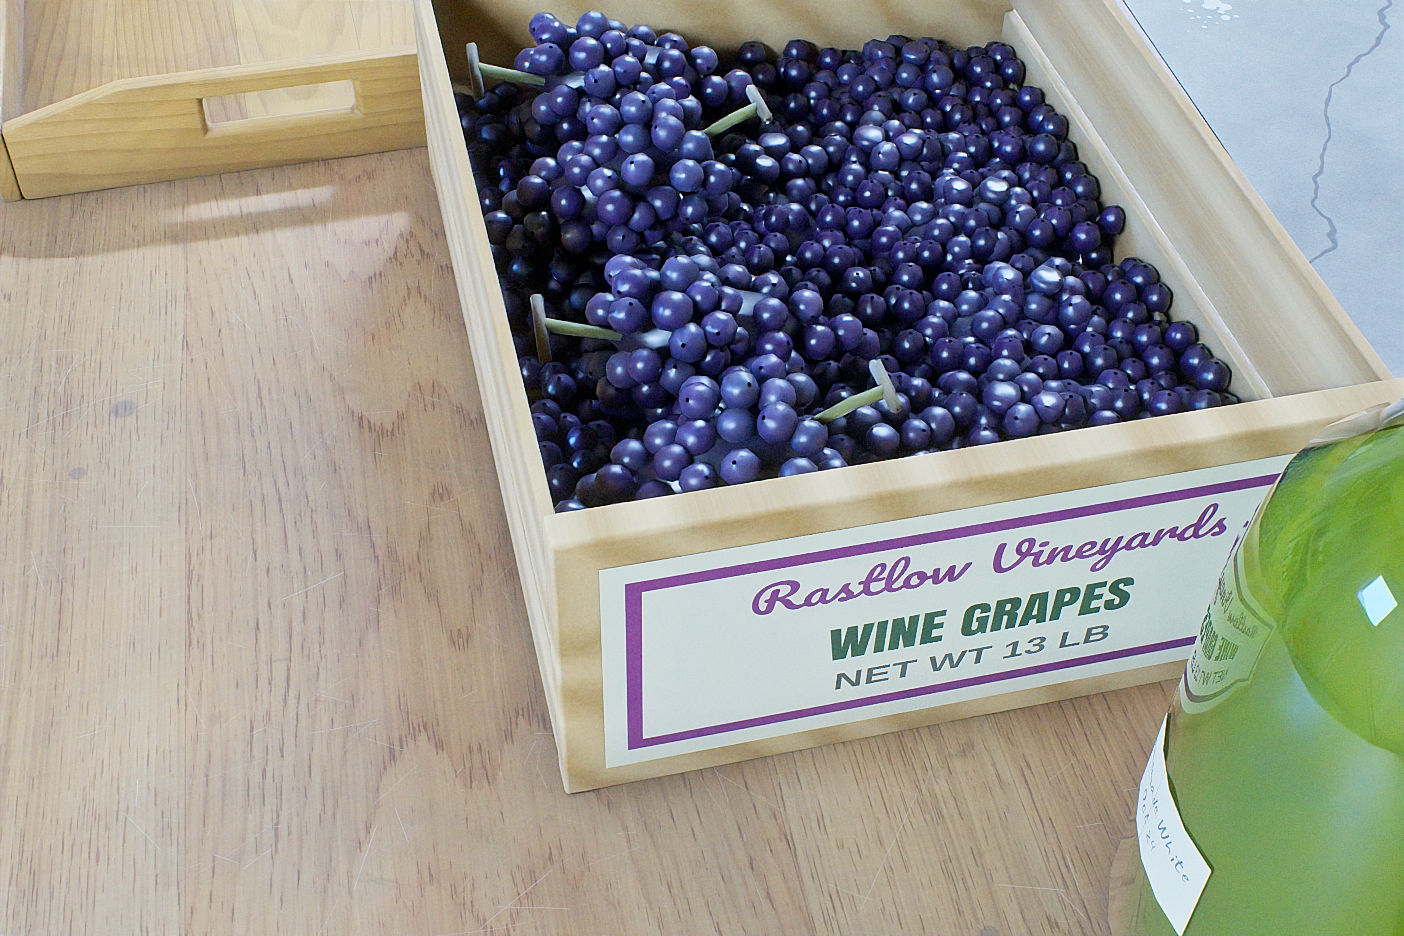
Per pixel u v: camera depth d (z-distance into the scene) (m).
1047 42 0.905
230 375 0.842
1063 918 0.648
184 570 0.756
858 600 0.632
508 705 0.710
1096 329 0.792
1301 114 2.300
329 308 0.877
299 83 0.923
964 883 0.658
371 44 1.027
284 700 0.709
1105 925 0.647
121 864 0.655
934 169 0.876
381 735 0.698
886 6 0.934
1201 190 0.766
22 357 0.847
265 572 0.756
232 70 0.913
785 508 0.587
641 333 0.701
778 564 0.606
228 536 0.770
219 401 0.829
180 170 0.943
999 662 0.684
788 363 0.714
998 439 0.733
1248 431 0.617
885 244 0.829
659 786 0.685
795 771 0.691
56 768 0.684
